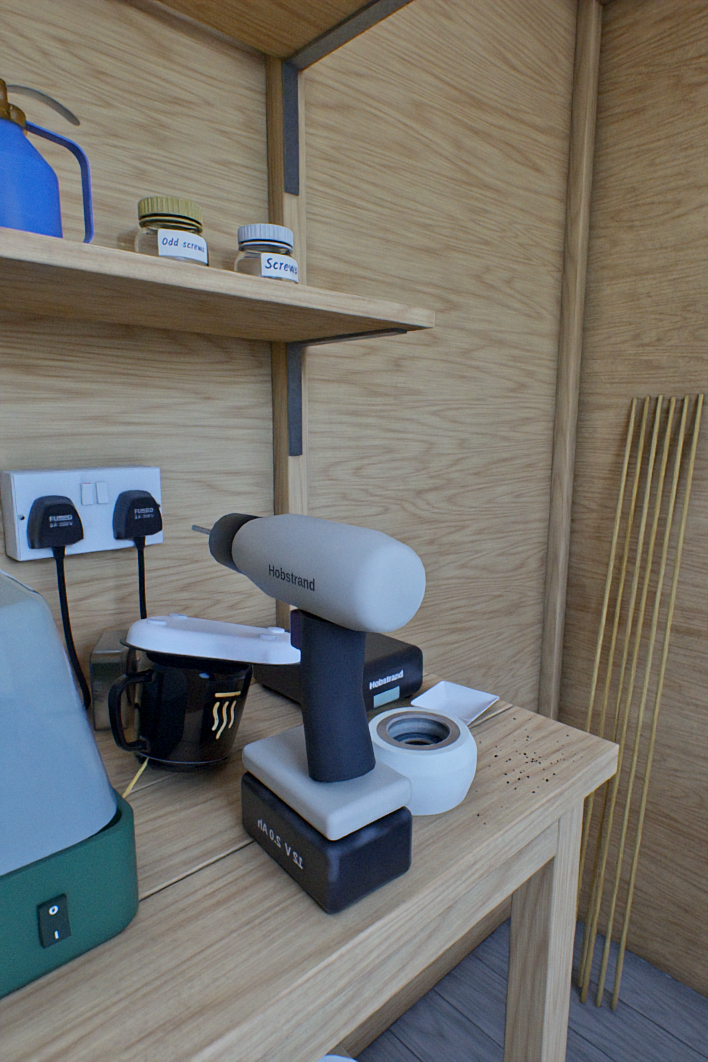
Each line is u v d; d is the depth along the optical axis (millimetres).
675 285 1148
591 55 1179
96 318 618
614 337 1239
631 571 1268
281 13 653
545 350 1260
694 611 1189
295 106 756
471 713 619
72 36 620
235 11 651
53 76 613
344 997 377
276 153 768
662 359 1179
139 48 664
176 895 379
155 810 462
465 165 1030
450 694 650
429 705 626
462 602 1178
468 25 994
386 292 947
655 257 1168
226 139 743
